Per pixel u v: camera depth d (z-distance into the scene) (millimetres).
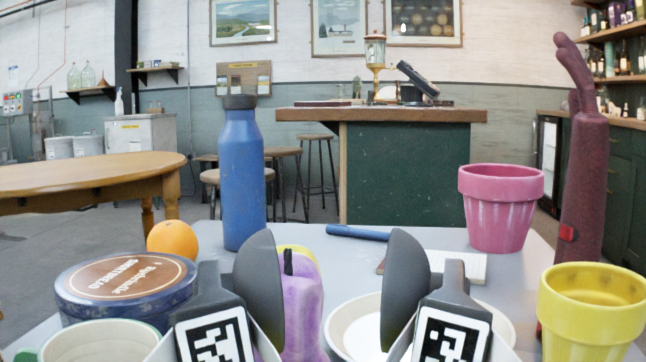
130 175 1483
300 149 2771
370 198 1518
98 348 285
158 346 96
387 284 126
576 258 388
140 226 3647
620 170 2375
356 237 788
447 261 136
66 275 425
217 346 109
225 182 703
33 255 2861
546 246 713
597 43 3520
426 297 111
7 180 1424
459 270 128
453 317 107
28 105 4622
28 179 1429
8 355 379
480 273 593
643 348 1534
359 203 1528
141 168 1601
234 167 692
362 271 638
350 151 1497
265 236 137
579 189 377
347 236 796
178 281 420
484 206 670
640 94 2855
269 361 107
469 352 104
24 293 2224
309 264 350
